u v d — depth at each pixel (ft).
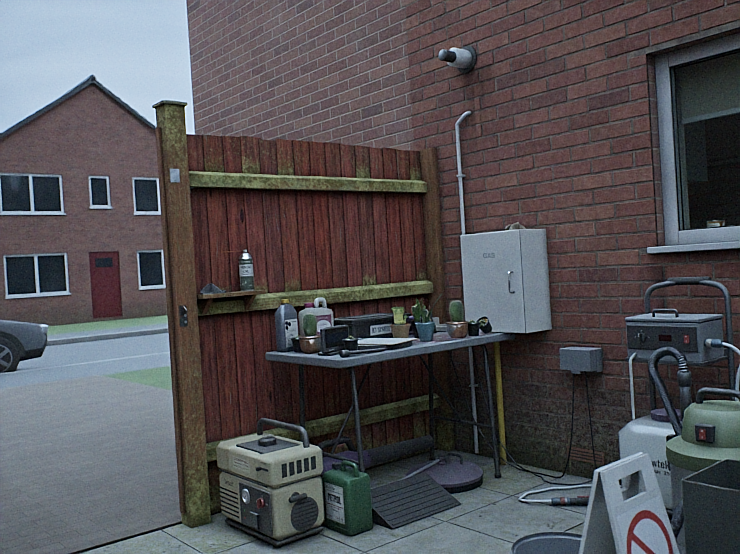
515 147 12.725
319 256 12.733
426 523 10.313
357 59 15.912
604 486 5.669
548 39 12.070
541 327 12.156
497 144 13.015
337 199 13.042
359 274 13.315
